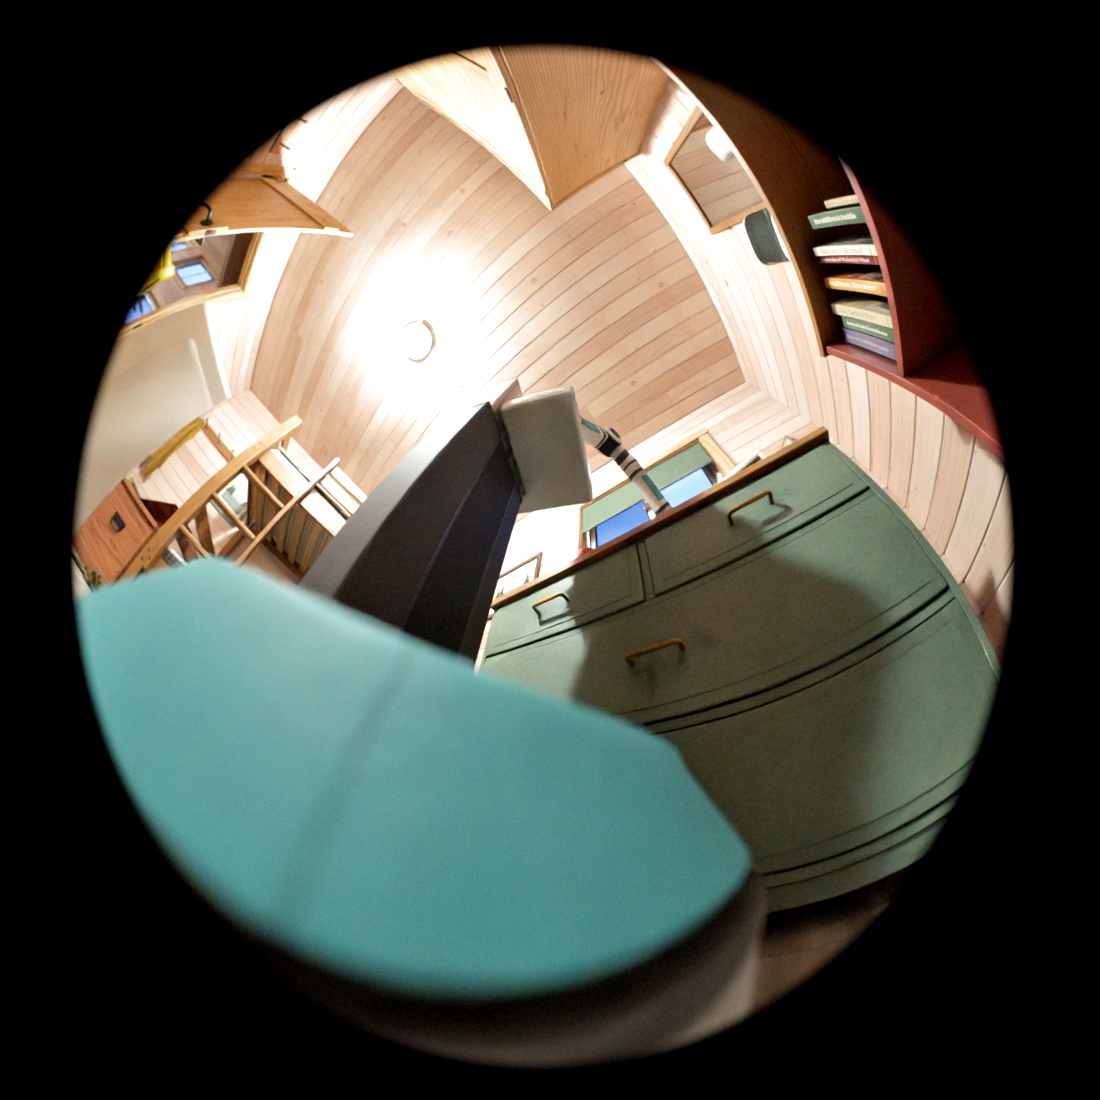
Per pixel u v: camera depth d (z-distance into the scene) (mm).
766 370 1195
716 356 1532
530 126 297
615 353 1678
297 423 1450
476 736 60
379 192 883
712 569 540
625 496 1790
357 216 983
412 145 654
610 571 755
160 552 572
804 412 1016
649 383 1776
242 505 1697
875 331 217
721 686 391
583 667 621
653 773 83
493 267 1357
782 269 544
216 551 1411
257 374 1765
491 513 612
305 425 2208
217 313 810
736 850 63
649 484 1074
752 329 1069
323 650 58
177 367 289
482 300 1517
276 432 1338
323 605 72
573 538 1885
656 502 1063
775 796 231
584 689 581
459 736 57
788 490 484
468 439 531
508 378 1891
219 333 968
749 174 187
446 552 432
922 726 111
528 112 238
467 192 978
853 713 210
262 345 1566
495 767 54
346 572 252
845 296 273
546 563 1956
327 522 1561
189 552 915
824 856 128
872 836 94
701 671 433
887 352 214
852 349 309
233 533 1583
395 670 66
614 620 655
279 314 1401
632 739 98
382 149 623
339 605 233
